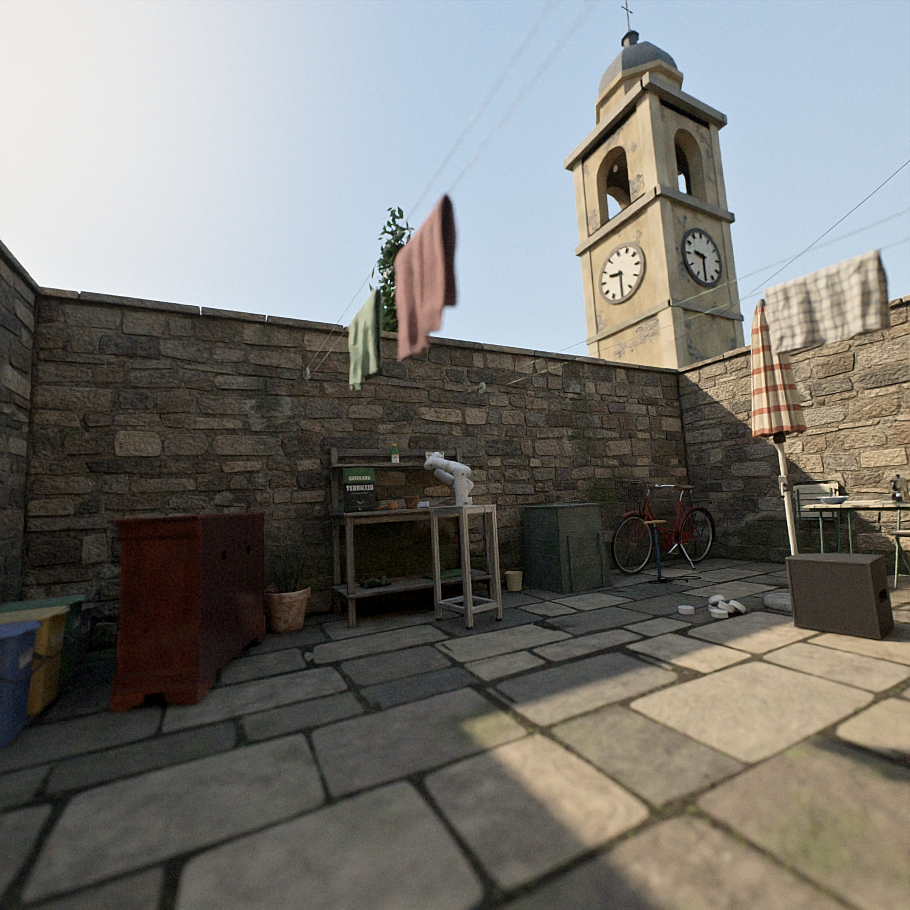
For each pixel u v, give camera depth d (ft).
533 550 14.809
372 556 13.189
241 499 11.787
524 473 15.982
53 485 10.109
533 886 3.382
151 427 11.112
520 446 16.066
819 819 3.897
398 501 13.599
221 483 11.630
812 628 8.887
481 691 6.881
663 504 19.014
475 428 15.309
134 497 10.787
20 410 9.666
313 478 12.670
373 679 7.579
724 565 16.834
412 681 7.406
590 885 3.361
